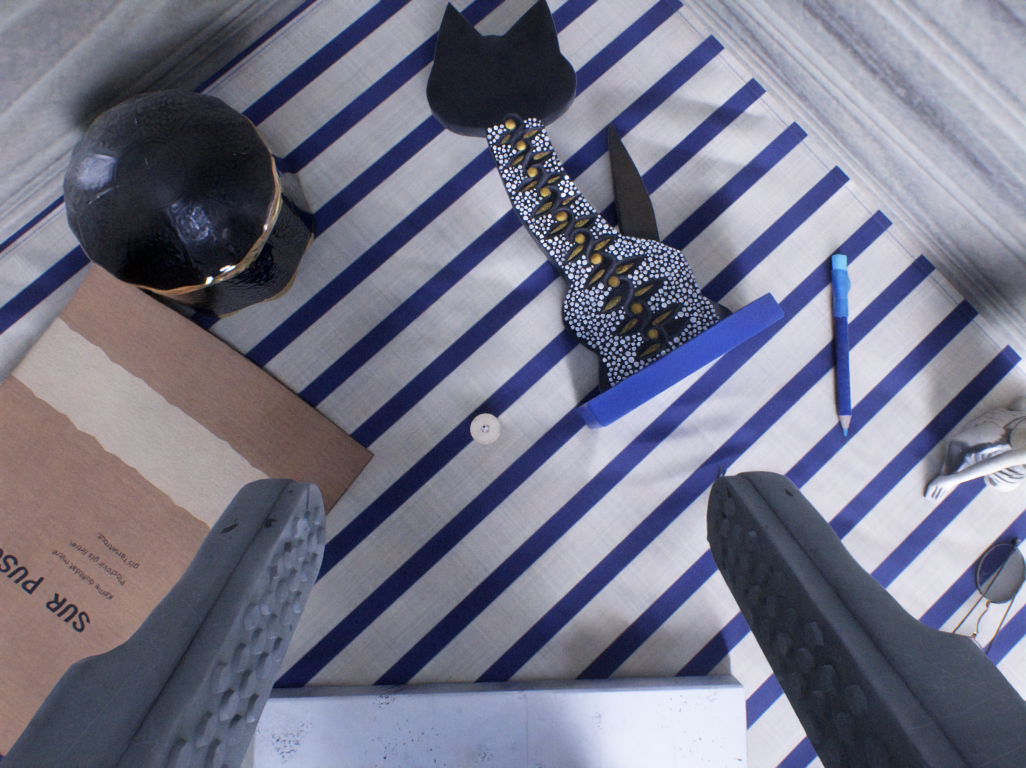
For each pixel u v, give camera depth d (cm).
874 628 6.1
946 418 38.0
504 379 37.1
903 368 38.2
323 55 38.5
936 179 34.1
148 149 29.5
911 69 30.7
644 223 36.3
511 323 37.4
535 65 37.3
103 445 35.4
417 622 35.6
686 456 37.1
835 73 34.4
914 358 38.3
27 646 34.3
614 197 37.2
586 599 36.1
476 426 36.5
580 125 38.7
